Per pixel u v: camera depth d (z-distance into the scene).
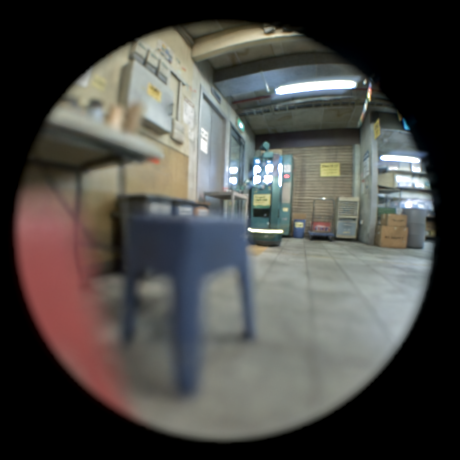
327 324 0.705
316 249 2.584
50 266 0.163
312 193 4.307
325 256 2.097
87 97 0.973
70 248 0.185
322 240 3.749
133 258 0.522
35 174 0.783
